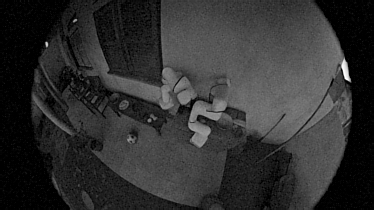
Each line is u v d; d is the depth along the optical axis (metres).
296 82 0.564
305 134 0.934
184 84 0.563
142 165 1.289
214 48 0.679
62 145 0.755
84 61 1.230
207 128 0.649
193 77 0.979
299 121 0.887
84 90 1.358
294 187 0.569
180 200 1.013
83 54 1.046
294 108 0.784
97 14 0.418
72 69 1.858
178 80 0.558
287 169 0.948
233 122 0.974
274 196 0.648
